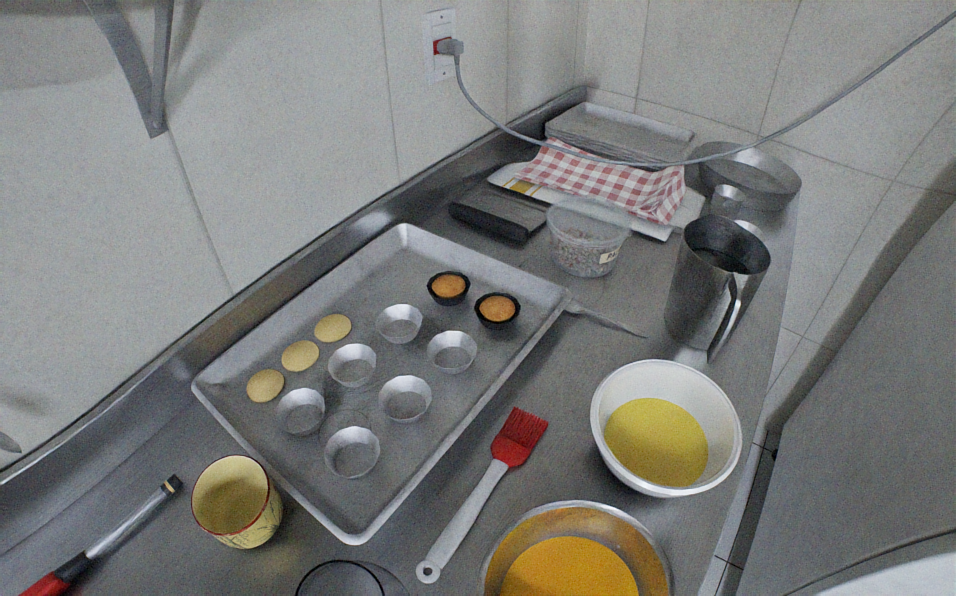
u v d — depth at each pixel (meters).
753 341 0.579
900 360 0.712
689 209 0.803
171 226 0.443
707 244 0.585
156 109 0.352
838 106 0.808
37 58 0.290
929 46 0.687
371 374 0.540
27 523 0.384
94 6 0.300
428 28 0.627
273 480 0.451
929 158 0.764
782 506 0.992
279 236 0.584
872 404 0.753
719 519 0.408
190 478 0.446
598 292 0.656
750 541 1.166
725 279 0.482
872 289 0.969
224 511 0.411
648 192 0.806
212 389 0.523
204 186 0.460
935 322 0.651
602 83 1.131
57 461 0.386
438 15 0.630
